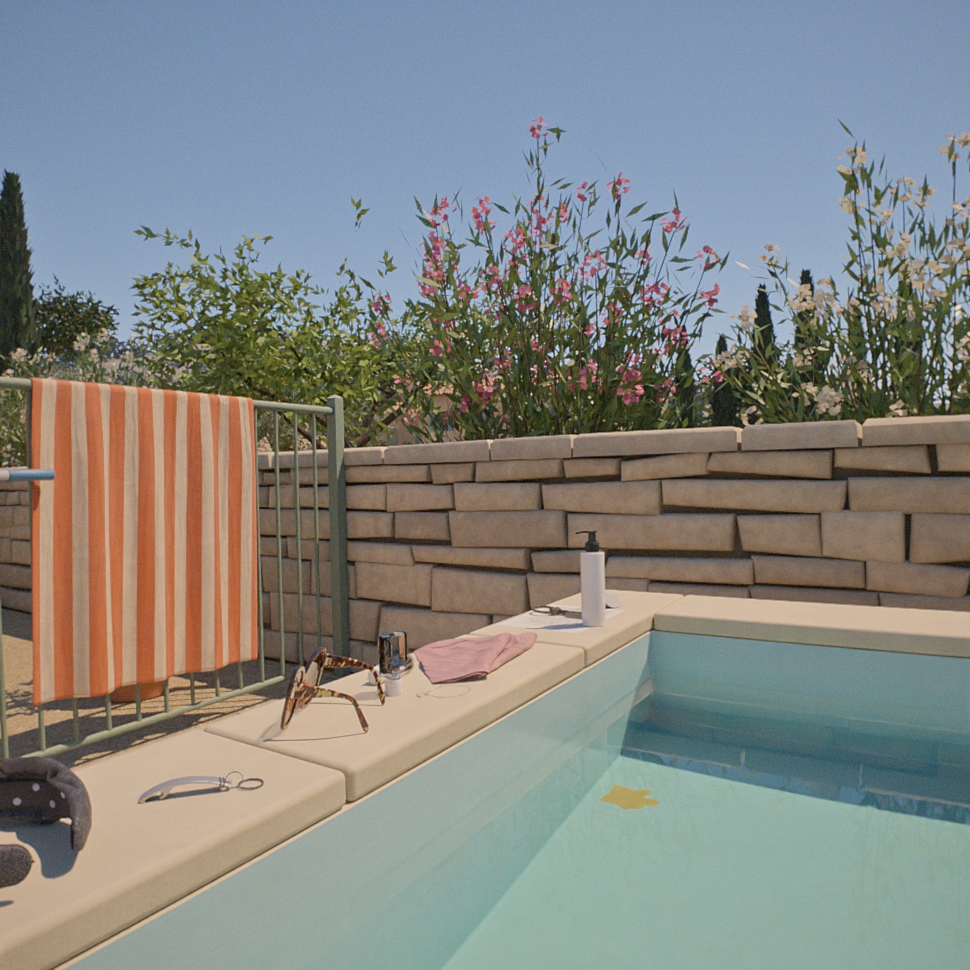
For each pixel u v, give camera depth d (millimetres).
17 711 2517
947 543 1821
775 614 1449
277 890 639
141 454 2166
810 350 4011
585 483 2389
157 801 651
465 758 904
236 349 6798
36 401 1907
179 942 552
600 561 1380
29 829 594
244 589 2497
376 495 2866
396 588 2827
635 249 4237
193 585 2320
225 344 6533
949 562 1869
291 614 3146
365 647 2928
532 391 4476
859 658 1297
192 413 2334
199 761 747
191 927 561
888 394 3424
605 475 2400
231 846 597
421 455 2726
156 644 2179
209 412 2380
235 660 2469
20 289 16409
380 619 2876
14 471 1820
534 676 1066
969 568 1835
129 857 550
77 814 534
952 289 2731
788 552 2046
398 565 2823
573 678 1179
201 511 2335
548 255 5299
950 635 1221
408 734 821
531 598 2495
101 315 46497
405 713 895
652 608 1553
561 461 2431
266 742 803
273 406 2633
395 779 789
